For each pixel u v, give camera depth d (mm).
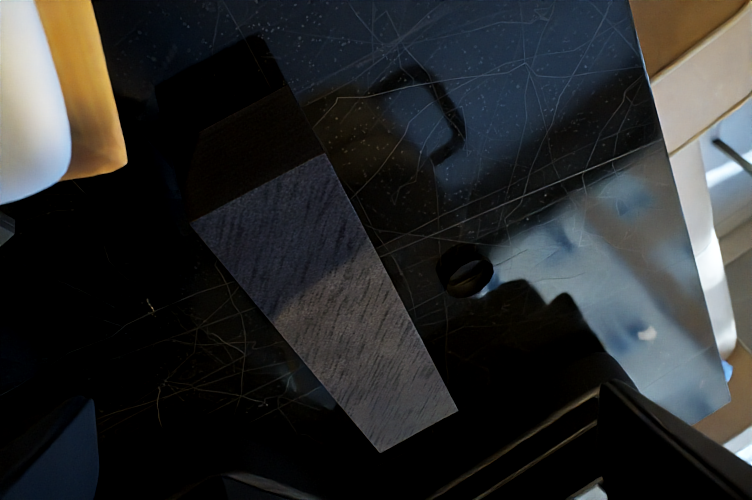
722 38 635
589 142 182
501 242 197
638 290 247
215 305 170
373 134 152
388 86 145
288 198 123
